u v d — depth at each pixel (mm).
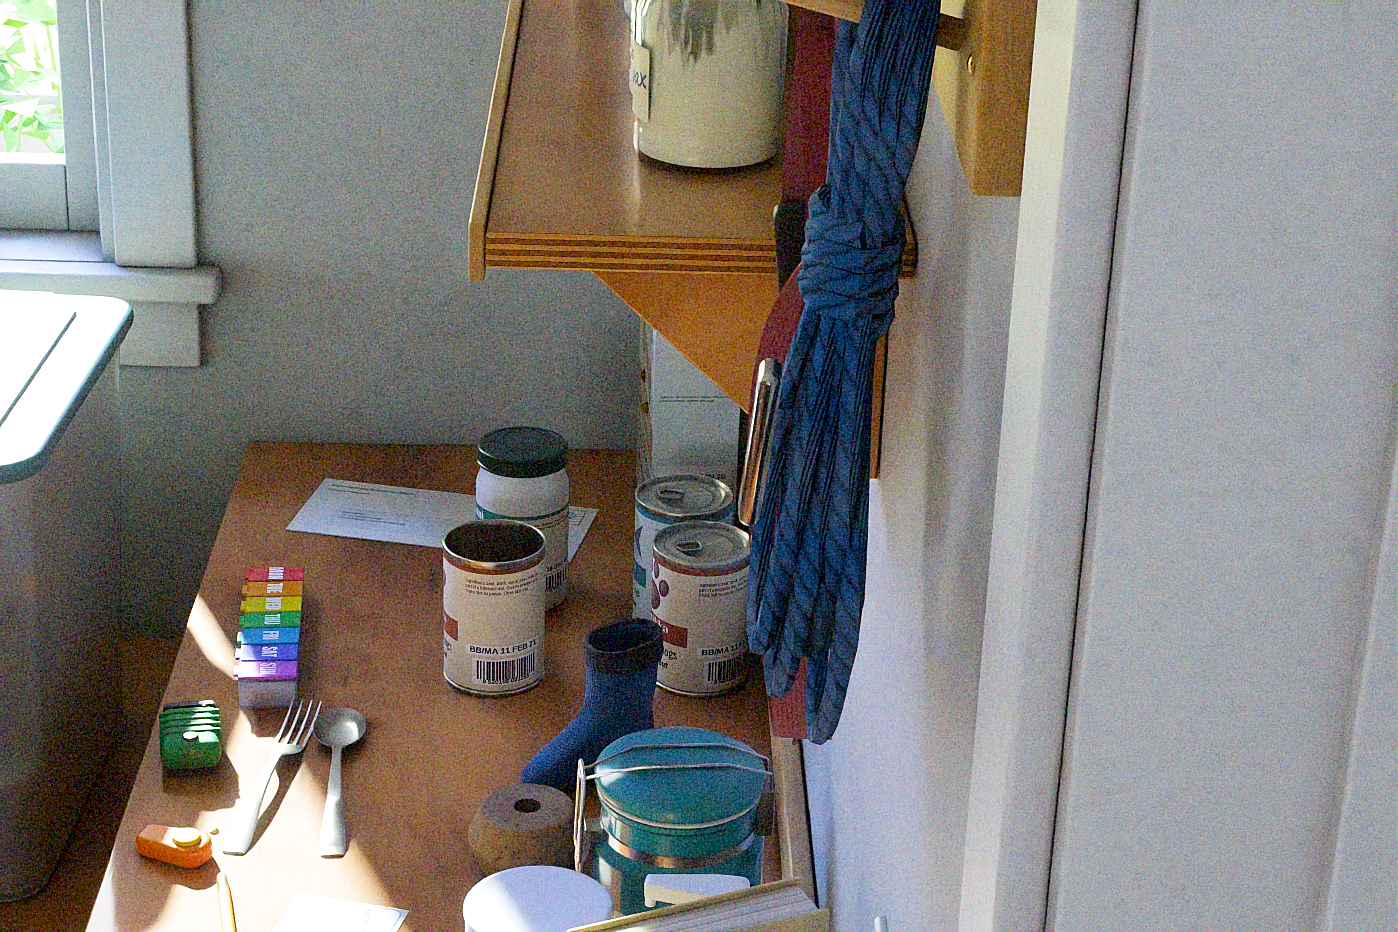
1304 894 788
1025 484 763
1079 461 746
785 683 968
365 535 2242
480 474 2103
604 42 1484
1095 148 710
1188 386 723
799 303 1130
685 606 1983
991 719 820
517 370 2395
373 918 1732
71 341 2117
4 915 2062
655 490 2090
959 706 1022
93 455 2133
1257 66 688
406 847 1811
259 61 2277
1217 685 760
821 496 922
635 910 1603
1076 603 766
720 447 2191
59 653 2073
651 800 1578
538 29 1504
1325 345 719
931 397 1138
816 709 1011
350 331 2377
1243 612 751
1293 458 732
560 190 1249
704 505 2067
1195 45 685
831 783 1606
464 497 2316
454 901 1754
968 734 994
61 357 2086
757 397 930
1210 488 735
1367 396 725
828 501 923
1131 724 764
